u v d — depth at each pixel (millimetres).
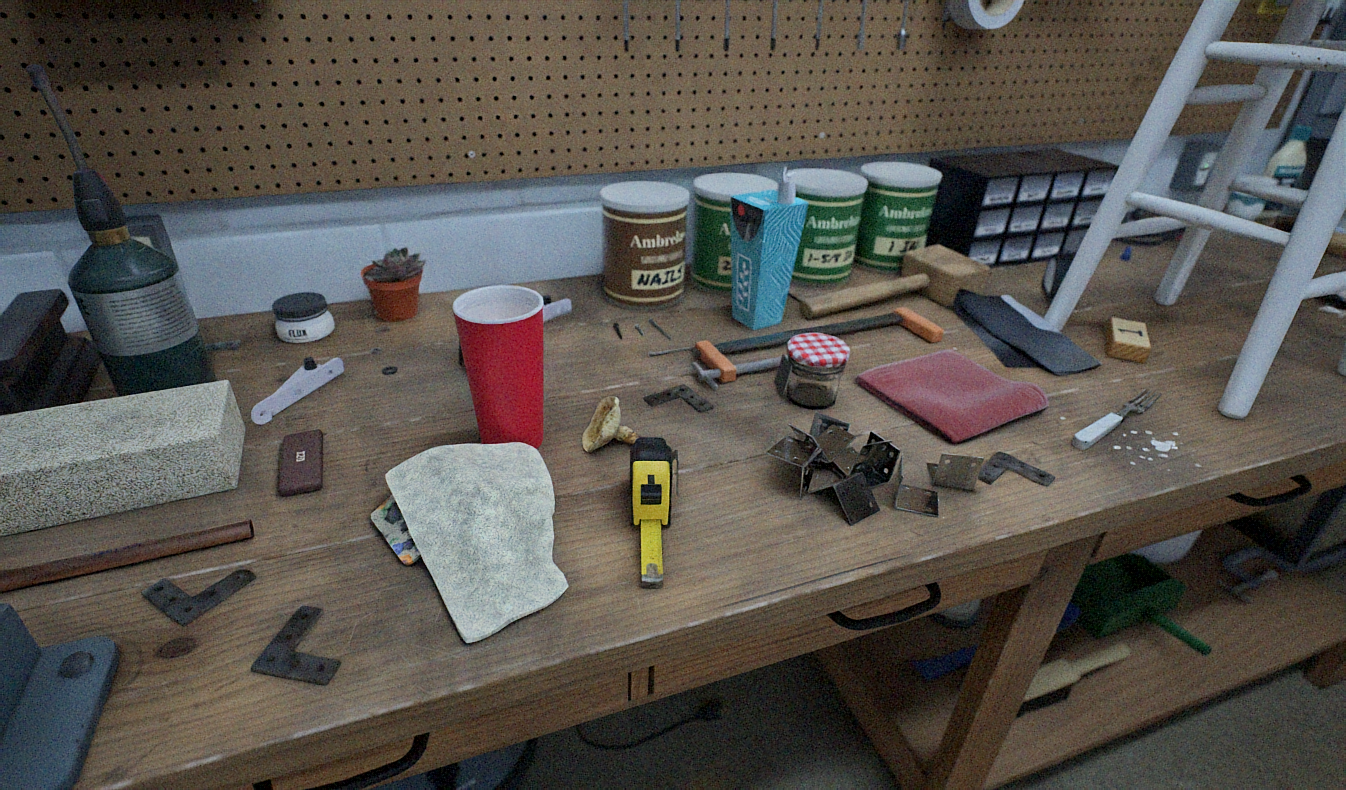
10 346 738
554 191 1104
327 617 552
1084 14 1255
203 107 879
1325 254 1359
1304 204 750
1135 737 1452
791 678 1557
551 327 1009
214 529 612
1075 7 1242
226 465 668
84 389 822
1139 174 900
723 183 1094
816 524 658
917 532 651
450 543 601
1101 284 1198
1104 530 709
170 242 959
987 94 1268
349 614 555
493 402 693
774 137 1166
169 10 822
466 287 1133
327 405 817
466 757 647
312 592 573
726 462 740
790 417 816
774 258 961
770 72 1109
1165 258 1319
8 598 561
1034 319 1041
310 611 551
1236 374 822
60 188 870
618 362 922
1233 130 968
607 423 728
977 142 1313
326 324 961
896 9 1129
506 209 1096
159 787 448
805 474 677
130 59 832
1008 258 1261
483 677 508
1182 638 1350
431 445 753
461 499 619
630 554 618
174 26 831
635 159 1103
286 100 906
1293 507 1836
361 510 661
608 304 1082
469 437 767
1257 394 885
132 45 826
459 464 652
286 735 467
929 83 1217
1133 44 1325
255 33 861
